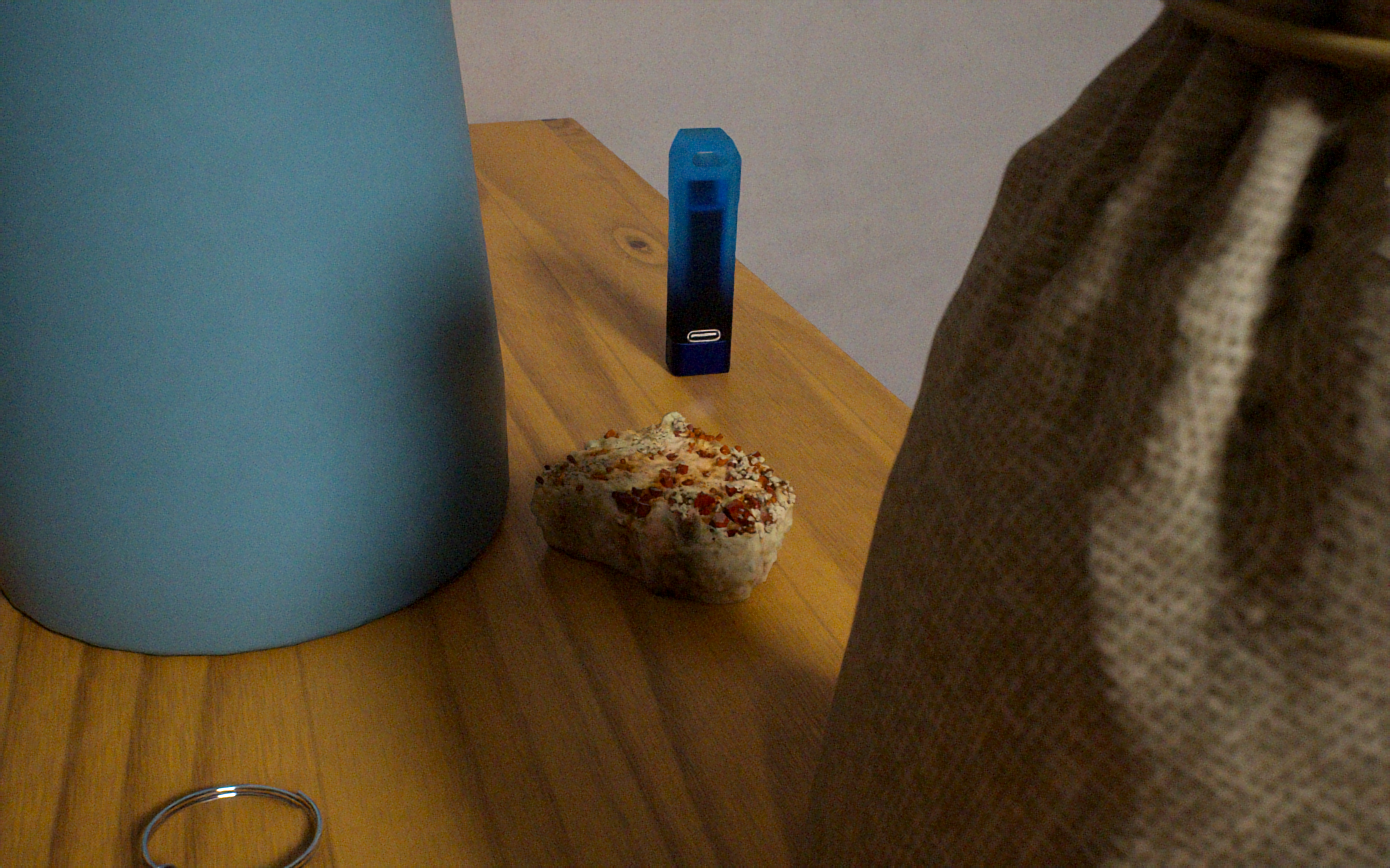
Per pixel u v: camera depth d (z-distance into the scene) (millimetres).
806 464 290
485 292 240
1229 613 72
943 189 669
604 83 575
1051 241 93
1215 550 73
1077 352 84
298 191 193
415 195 210
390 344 212
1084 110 100
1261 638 70
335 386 207
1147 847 76
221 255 191
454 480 234
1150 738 74
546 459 289
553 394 319
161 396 197
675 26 575
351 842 185
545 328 356
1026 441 86
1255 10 77
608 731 208
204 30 178
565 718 211
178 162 184
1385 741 66
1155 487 75
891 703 102
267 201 191
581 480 246
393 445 218
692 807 193
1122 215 84
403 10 200
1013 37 642
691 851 185
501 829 188
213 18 178
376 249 205
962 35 631
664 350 345
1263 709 70
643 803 194
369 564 224
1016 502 85
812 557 256
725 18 582
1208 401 73
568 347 345
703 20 578
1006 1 631
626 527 241
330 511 214
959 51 634
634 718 211
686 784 198
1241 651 71
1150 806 75
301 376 203
